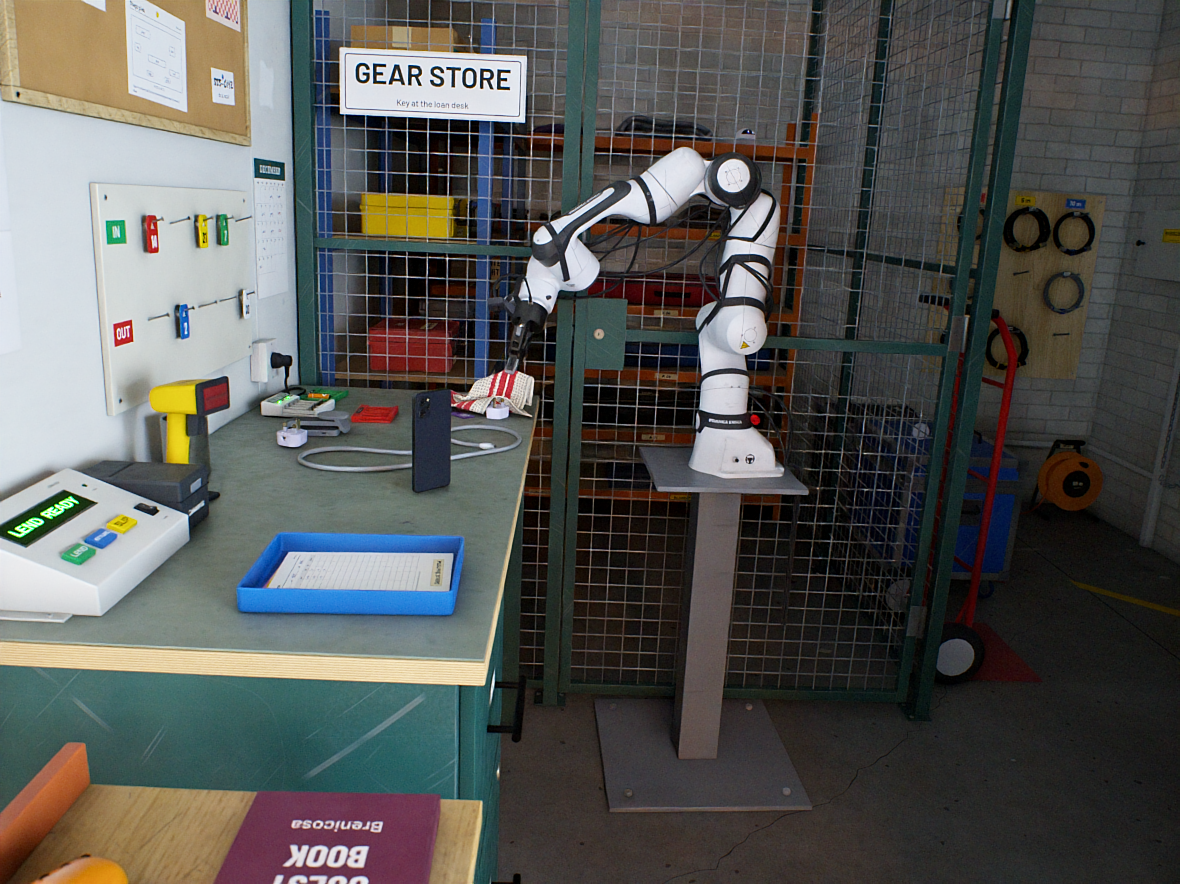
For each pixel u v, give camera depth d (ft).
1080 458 14.157
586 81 6.950
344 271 8.863
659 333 7.444
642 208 6.451
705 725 7.402
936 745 7.894
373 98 6.936
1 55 3.385
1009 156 7.135
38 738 3.077
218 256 5.582
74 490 3.667
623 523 13.228
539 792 7.005
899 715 8.362
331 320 7.686
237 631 3.108
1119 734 8.175
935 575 8.050
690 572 7.167
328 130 7.307
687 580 7.282
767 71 13.471
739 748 7.654
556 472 7.701
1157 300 13.331
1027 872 6.334
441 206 7.670
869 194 10.534
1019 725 8.269
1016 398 14.795
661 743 7.675
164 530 3.677
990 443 11.274
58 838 2.237
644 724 7.952
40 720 3.060
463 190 13.805
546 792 7.009
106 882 1.953
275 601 3.243
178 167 5.044
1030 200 13.960
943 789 7.267
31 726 3.065
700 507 6.925
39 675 3.018
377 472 5.028
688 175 6.415
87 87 3.984
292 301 7.254
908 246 14.152
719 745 7.685
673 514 13.736
